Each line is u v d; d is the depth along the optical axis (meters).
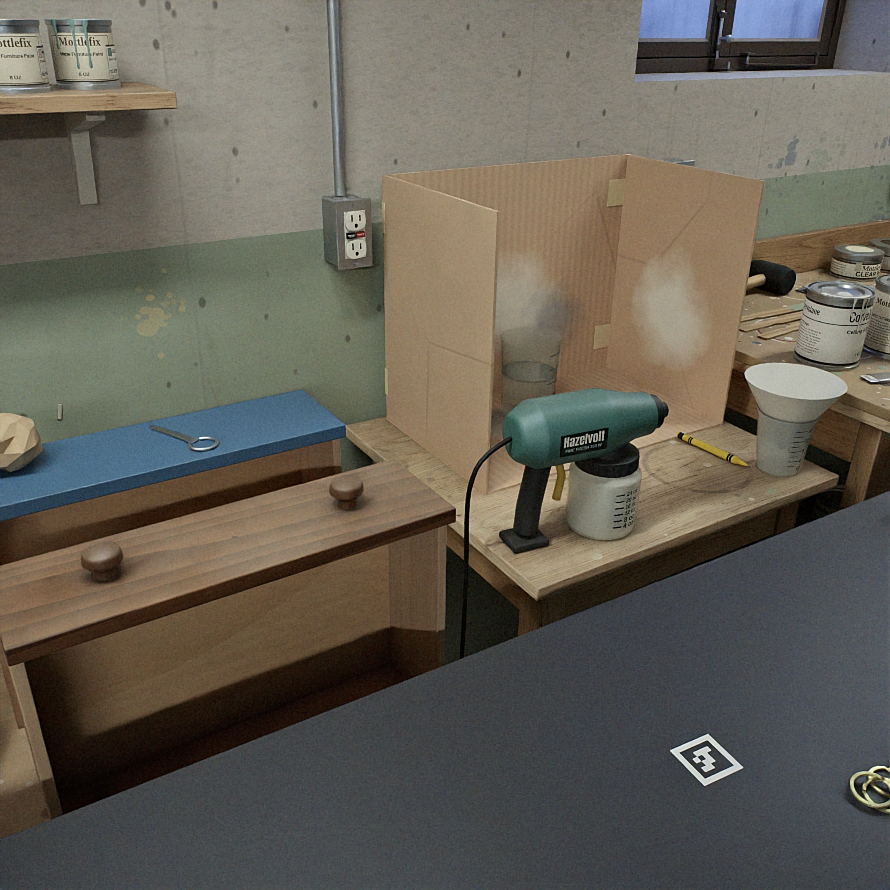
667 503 1.298
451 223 1.221
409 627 1.117
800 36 2.014
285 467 1.289
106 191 1.188
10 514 0.963
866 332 1.545
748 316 1.709
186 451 1.076
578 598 1.221
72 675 0.937
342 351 1.482
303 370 1.457
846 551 1.070
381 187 1.401
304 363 1.453
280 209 1.327
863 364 1.493
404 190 1.312
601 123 1.581
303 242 1.368
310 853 0.676
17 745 1.067
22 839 0.683
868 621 0.947
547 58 1.469
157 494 1.196
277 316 1.394
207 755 1.042
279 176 1.306
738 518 1.281
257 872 0.660
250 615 1.036
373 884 0.653
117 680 0.971
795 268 2.003
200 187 1.252
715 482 1.359
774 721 0.810
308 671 1.121
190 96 1.197
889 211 2.145
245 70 1.222
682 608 0.962
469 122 1.439
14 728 1.092
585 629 0.927
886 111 1.989
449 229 1.229
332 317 1.447
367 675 1.172
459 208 1.195
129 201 1.209
